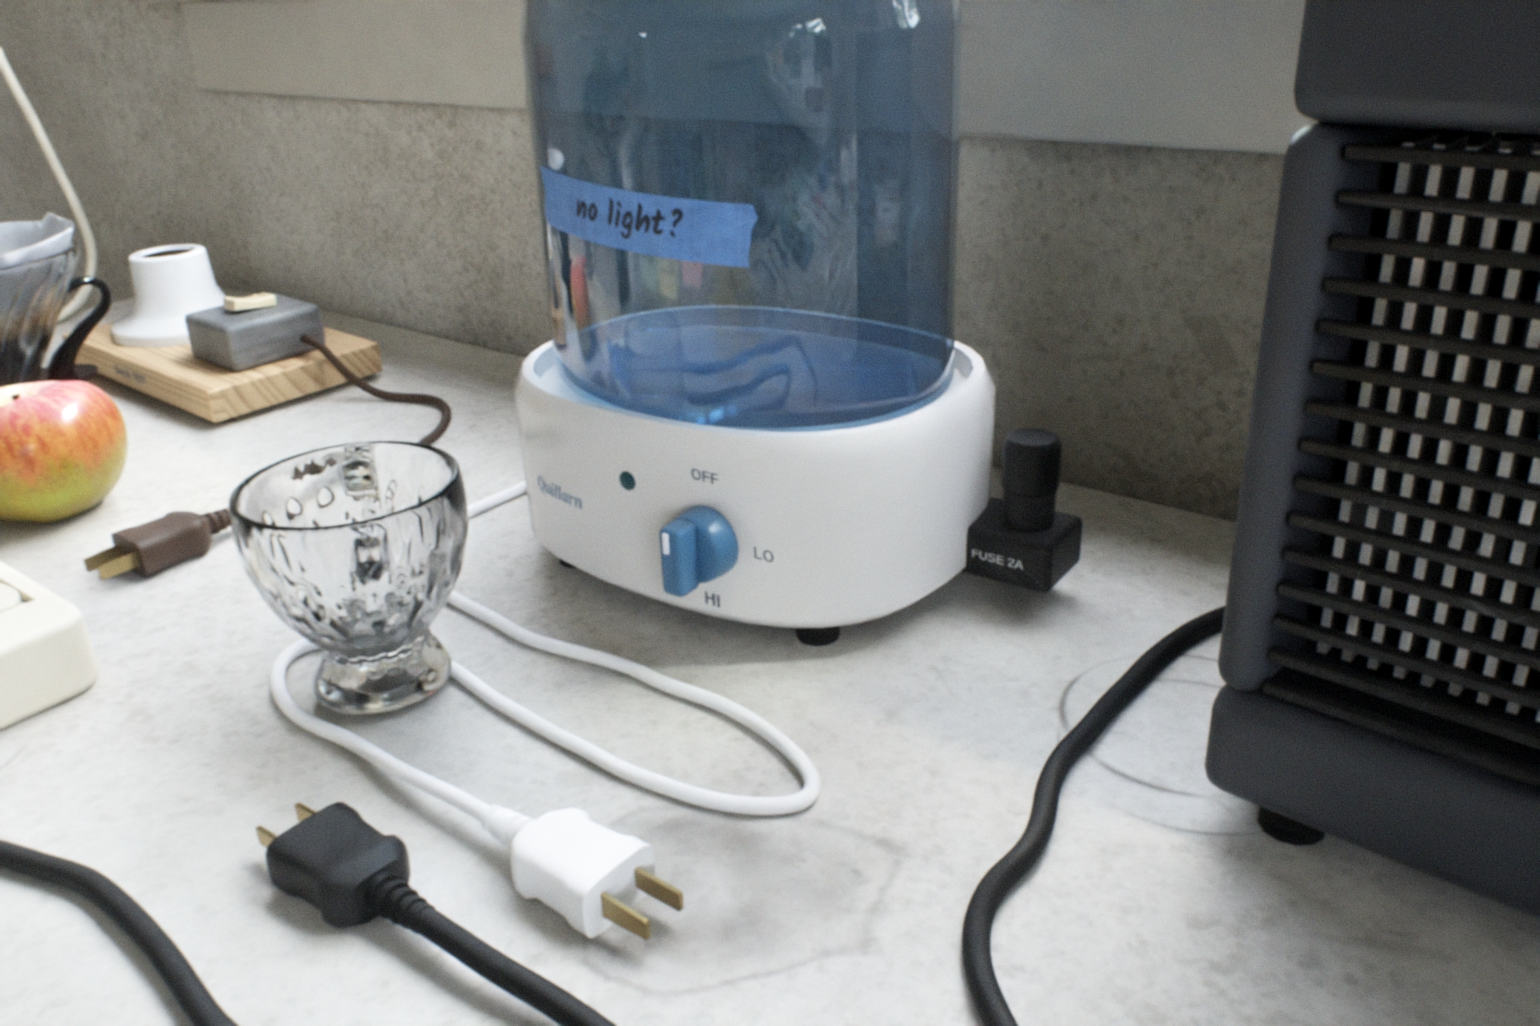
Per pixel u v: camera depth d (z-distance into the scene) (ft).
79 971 1.055
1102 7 1.643
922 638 1.487
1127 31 1.633
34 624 1.415
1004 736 1.300
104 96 3.505
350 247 3.001
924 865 1.126
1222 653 1.080
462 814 1.224
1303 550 1.008
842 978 1.009
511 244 2.624
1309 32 0.869
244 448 2.180
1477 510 1.001
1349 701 1.070
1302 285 0.928
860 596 1.425
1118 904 1.070
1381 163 0.948
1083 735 1.258
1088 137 1.716
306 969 1.045
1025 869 1.095
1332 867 1.099
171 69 3.232
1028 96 1.750
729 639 1.507
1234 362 1.740
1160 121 1.647
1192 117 1.619
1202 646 1.441
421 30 2.504
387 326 2.858
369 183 2.864
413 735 1.352
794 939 1.050
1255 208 1.650
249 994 1.023
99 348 2.530
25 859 1.159
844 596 1.422
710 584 1.452
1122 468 1.906
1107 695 1.319
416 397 2.346
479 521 1.854
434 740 1.342
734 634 1.517
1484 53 0.800
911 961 1.022
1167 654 1.398
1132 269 1.786
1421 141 0.930
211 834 1.214
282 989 1.026
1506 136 1.153
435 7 2.455
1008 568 1.501
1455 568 0.998
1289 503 1.002
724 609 1.458
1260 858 1.113
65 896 1.142
